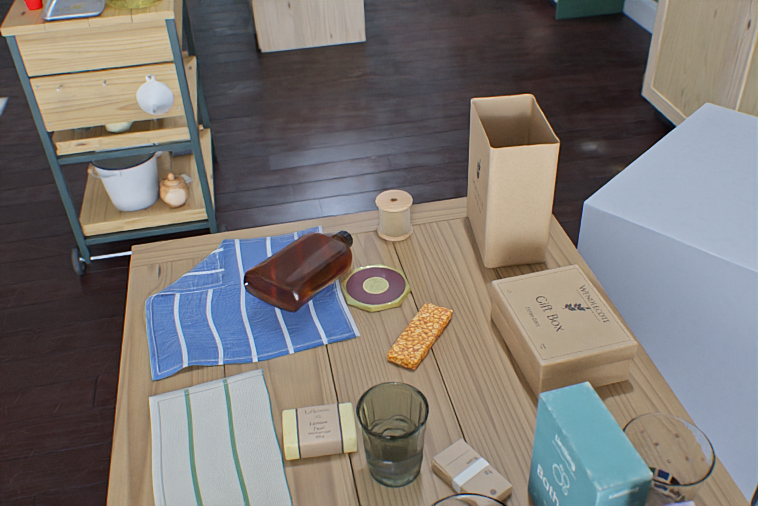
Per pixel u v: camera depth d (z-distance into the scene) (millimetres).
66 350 2276
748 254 1162
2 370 2218
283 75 3790
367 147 3189
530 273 1065
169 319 1108
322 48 4047
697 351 1274
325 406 932
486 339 1057
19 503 1855
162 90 2229
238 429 940
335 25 4025
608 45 3958
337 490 869
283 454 911
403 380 1001
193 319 1106
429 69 3791
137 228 2539
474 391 981
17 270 2595
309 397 982
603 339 956
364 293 1130
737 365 1232
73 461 1950
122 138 2342
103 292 2487
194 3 4672
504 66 3791
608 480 680
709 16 2720
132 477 892
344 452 909
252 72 3831
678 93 2994
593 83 3606
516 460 894
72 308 2428
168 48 2185
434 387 989
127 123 2373
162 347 1059
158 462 903
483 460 876
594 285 1141
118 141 2345
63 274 2569
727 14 2618
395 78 3720
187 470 893
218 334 1078
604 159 3052
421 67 3814
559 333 967
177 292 1151
